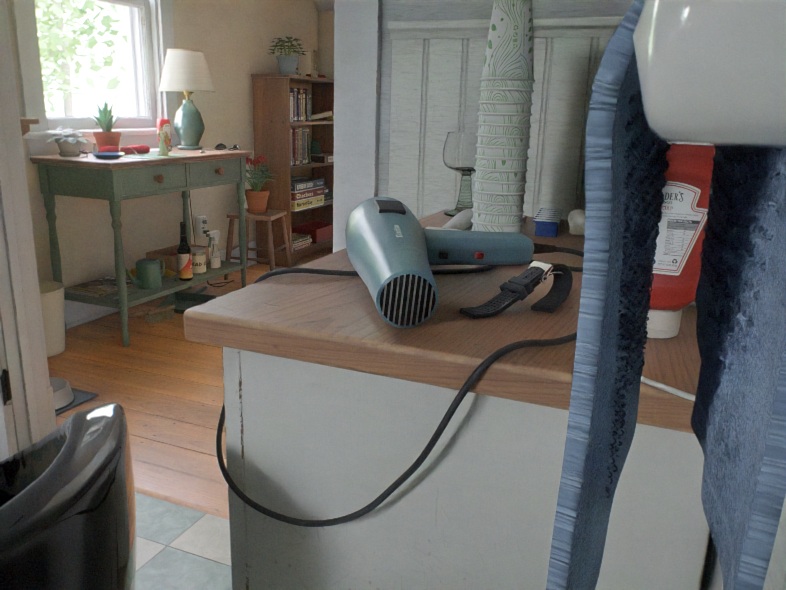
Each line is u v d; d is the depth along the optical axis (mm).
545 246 755
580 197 1237
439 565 599
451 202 1332
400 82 1315
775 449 118
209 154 3281
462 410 554
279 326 586
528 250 731
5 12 1833
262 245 4543
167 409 2384
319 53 5046
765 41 80
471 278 768
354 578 639
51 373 2663
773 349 128
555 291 660
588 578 179
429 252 697
